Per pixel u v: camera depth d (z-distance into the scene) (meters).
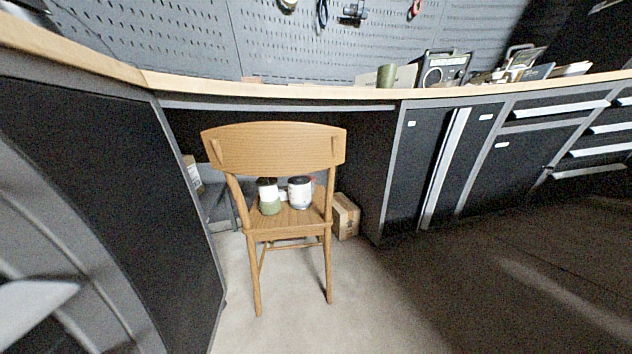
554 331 0.742
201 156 1.018
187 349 0.477
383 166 0.835
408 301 0.776
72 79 0.296
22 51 0.261
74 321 0.258
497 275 0.923
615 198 1.713
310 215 0.663
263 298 0.791
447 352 0.643
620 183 1.691
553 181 1.331
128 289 0.320
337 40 0.978
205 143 0.451
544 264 1.011
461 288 0.845
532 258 1.041
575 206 1.575
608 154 1.355
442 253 1.033
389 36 1.069
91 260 0.273
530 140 1.063
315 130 0.429
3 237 0.214
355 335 0.664
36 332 0.233
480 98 0.816
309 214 0.670
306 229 0.634
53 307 0.217
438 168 0.909
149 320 0.360
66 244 0.252
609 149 1.279
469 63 0.965
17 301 0.208
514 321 0.750
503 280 0.901
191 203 0.541
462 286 0.854
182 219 0.483
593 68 1.114
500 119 0.914
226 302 0.779
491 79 1.049
